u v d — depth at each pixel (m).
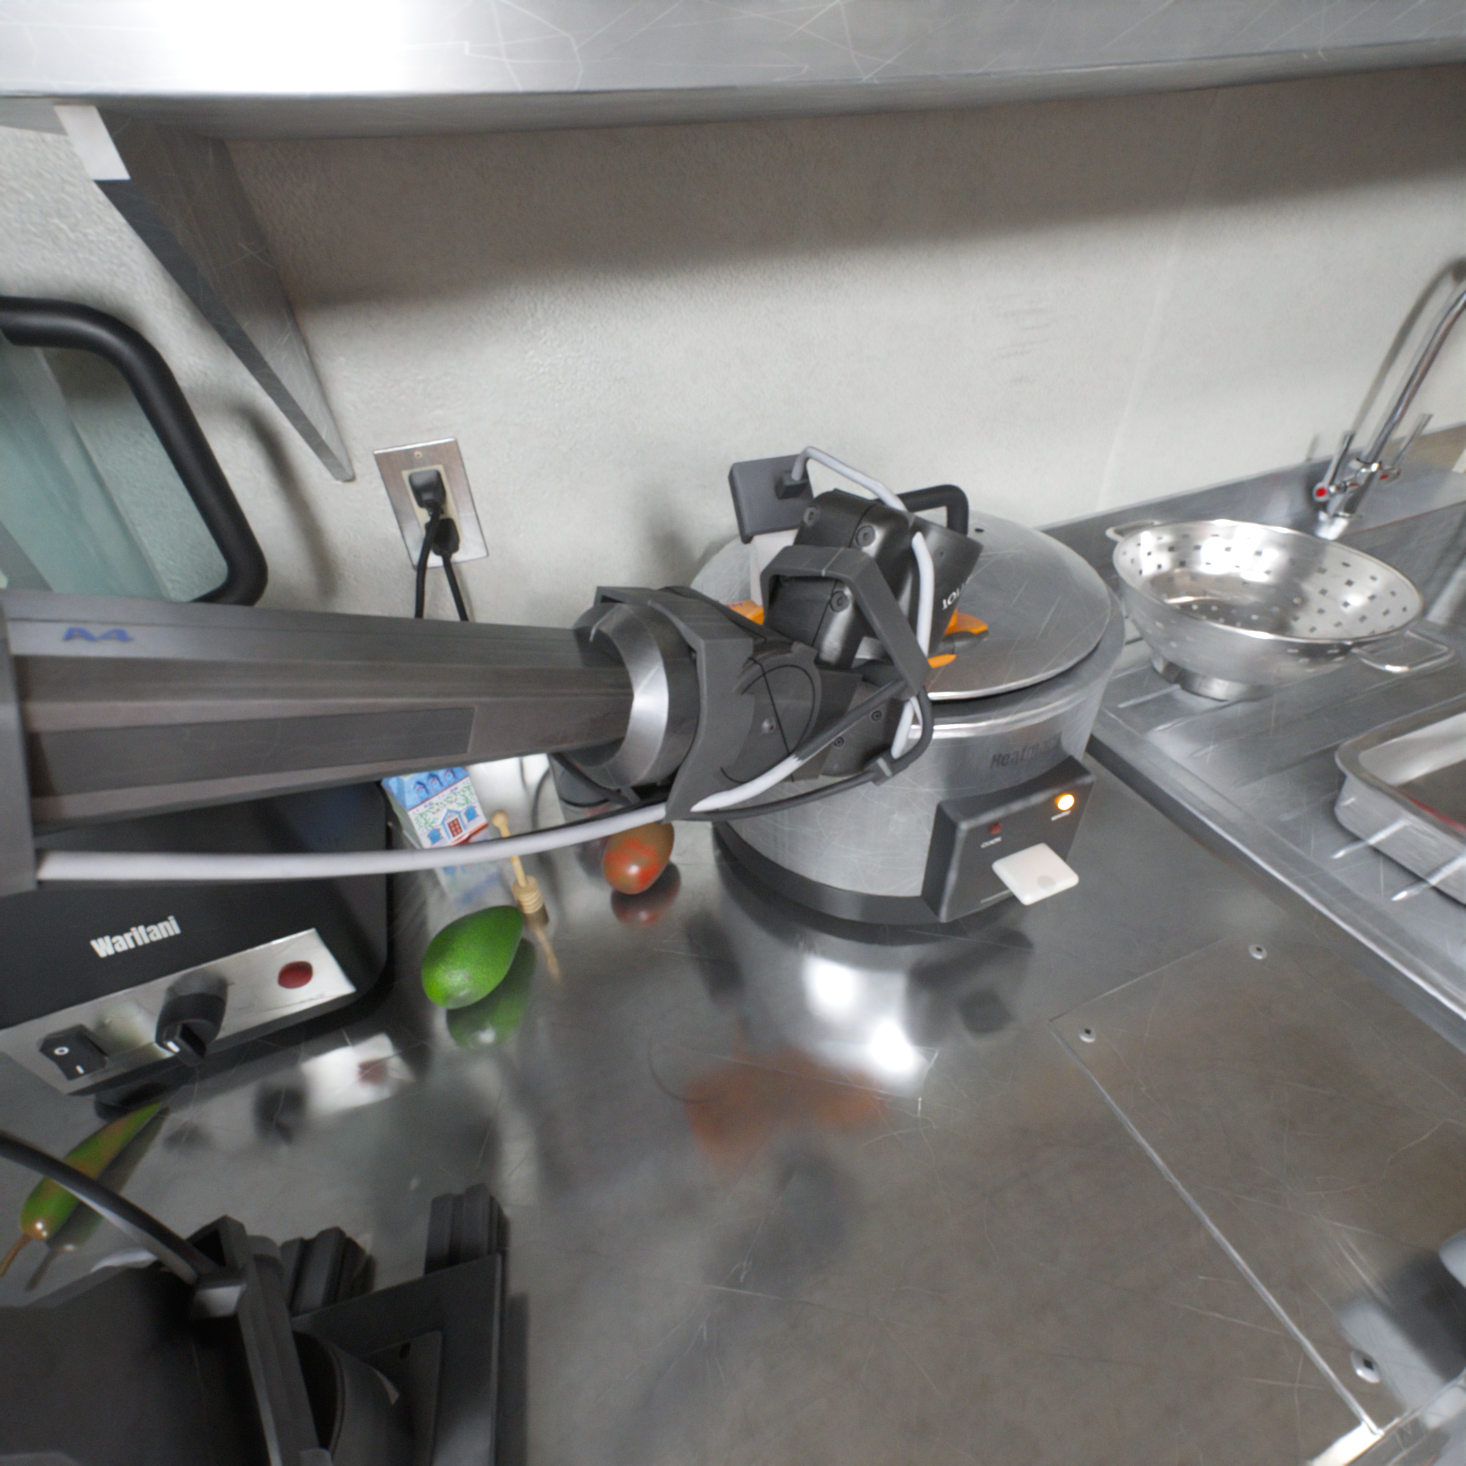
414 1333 0.347
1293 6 0.372
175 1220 0.424
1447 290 0.971
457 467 0.627
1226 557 0.842
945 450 0.811
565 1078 0.475
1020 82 0.384
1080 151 0.680
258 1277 0.260
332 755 0.144
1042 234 0.711
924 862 0.495
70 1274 0.407
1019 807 0.452
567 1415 0.348
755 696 0.219
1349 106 0.763
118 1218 0.239
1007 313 0.745
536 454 0.648
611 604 0.211
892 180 0.632
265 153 0.479
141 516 0.563
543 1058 0.487
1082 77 0.389
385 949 0.537
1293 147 0.764
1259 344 0.900
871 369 0.723
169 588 0.598
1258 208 0.789
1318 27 0.383
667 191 0.573
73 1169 0.240
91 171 0.269
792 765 0.238
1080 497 0.931
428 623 0.179
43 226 0.462
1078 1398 0.345
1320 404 1.004
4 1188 0.444
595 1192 0.421
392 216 0.519
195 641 0.131
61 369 0.501
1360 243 0.870
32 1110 0.480
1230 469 1.010
